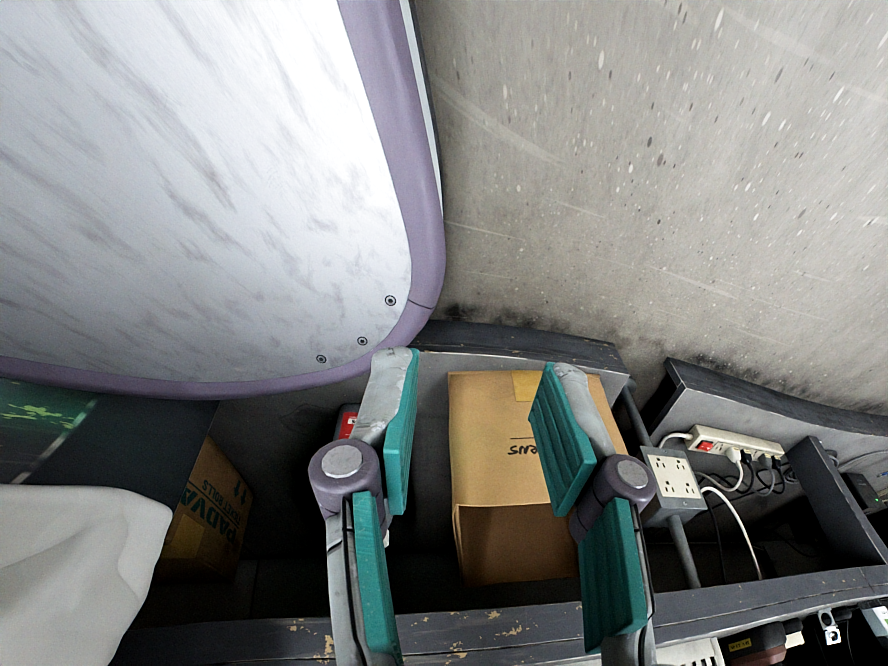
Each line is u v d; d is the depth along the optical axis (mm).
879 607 579
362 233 180
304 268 190
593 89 305
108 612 200
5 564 188
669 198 367
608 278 446
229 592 827
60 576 189
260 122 155
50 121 163
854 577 537
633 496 80
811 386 696
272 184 165
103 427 296
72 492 203
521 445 434
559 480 95
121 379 243
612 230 386
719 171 360
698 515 1071
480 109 301
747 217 398
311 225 175
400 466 74
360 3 140
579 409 91
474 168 324
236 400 426
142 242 184
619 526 75
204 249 184
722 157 353
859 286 509
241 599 829
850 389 722
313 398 456
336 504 63
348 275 197
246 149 159
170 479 341
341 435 452
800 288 488
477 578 654
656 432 674
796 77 336
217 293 199
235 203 171
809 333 565
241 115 154
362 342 244
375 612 52
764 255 438
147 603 771
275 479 599
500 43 285
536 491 409
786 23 317
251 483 592
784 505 1114
